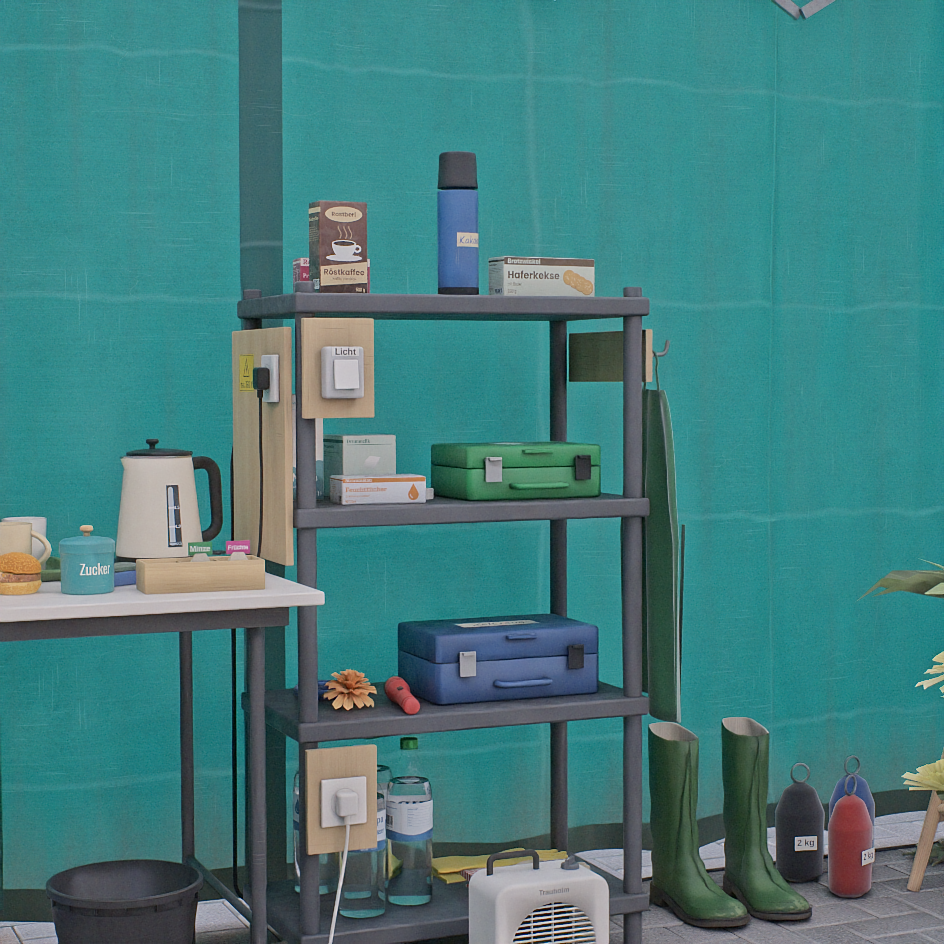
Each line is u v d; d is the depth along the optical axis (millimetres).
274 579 3257
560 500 3489
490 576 4021
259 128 3774
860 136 4385
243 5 3748
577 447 3549
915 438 4433
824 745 4385
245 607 3018
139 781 3744
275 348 3321
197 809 3797
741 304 4221
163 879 3255
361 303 3304
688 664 4214
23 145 3625
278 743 3860
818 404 4336
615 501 3518
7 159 3616
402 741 3514
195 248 3740
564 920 3262
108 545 3053
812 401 4331
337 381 3233
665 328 4144
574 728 4112
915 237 4408
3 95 3608
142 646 3734
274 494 3347
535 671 3546
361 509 3322
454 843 4022
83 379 3660
